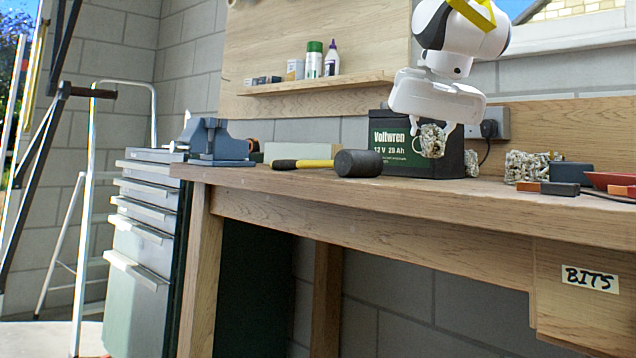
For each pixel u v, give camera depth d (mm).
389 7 1729
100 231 2951
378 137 1141
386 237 885
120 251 1931
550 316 640
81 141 2935
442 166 1049
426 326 1431
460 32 820
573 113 1174
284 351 1769
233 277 1671
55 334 2371
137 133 3169
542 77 1298
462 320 1349
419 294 1465
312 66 1880
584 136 1147
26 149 2687
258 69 2295
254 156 1781
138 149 1968
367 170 976
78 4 2092
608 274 599
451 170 1074
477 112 996
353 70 1812
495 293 1293
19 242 2666
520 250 701
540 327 647
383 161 1014
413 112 966
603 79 1185
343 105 1820
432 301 1430
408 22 1652
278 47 2203
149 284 1580
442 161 1051
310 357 1617
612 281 594
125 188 2004
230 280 1662
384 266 1579
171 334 1520
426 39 826
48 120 2333
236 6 2484
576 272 626
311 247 1852
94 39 3053
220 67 2616
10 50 45367
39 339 2306
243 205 1242
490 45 842
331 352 1603
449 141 1080
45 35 2814
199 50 2837
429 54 971
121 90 3130
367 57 1769
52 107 2266
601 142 1117
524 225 627
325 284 1622
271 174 1048
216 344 1604
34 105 2737
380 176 1072
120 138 3092
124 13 3197
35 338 2316
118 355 1773
